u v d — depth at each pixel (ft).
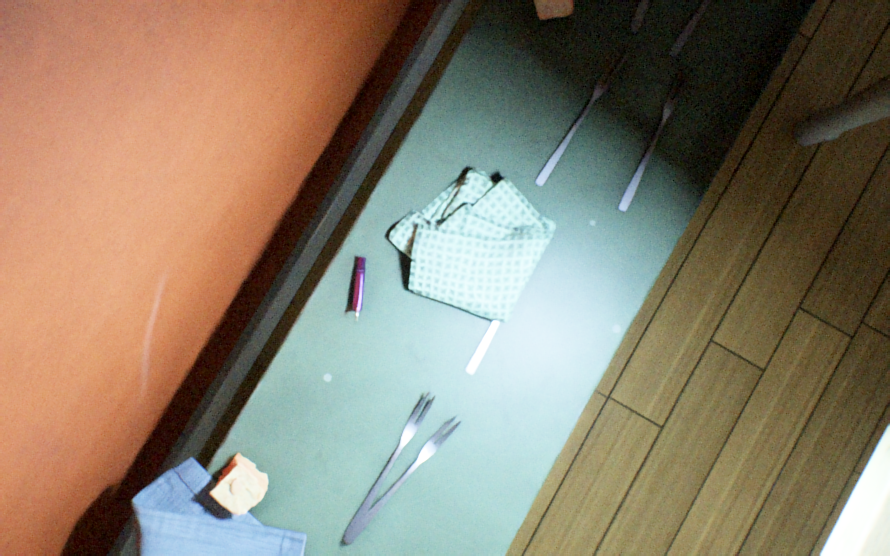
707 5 2.691
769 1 2.716
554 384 2.599
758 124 4.203
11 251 1.288
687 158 2.668
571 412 2.595
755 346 4.119
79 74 1.190
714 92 2.687
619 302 2.626
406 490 2.559
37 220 1.310
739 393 4.099
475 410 2.585
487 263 2.500
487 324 2.606
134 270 1.854
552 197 2.644
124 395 2.357
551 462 2.581
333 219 3.887
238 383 3.934
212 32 1.543
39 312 1.508
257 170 2.354
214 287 2.644
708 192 4.169
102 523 3.055
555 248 2.632
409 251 2.567
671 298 4.123
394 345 2.591
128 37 1.263
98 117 1.311
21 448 1.816
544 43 2.680
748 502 4.061
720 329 4.119
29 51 1.051
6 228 1.236
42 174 1.246
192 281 2.358
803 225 4.173
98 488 2.691
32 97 1.112
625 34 2.691
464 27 4.189
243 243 2.681
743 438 4.083
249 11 1.657
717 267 4.142
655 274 2.637
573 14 2.691
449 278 2.501
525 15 2.685
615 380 4.082
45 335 1.592
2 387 1.541
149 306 2.108
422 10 3.426
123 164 1.493
